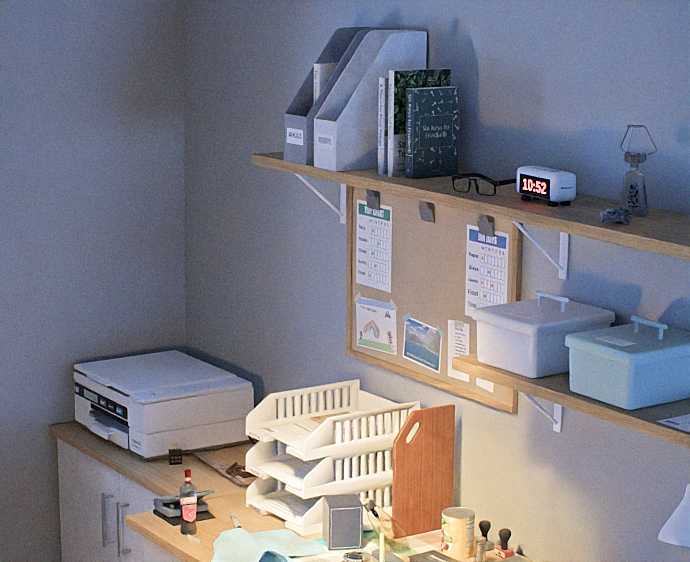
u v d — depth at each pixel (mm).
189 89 5005
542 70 3735
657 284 3511
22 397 4893
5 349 4838
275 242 4702
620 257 3594
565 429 3794
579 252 3698
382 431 4128
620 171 3567
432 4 4028
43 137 4799
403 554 3929
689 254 3065
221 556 3879
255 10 4668
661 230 3228
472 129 3955
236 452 4694
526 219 3427
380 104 3898
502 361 3565
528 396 3739
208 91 4917
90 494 4790
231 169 4855
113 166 4940
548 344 3501
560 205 3508
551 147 3738
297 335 4659
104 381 4733
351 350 4421
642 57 3477
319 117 4023
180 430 4635
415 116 3825
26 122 4761
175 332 5150
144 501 4517
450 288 4065
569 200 3496
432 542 4009
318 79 4091
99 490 4738
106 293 4995
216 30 4847
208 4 4870
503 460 3985
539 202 3544
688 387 3342
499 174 3893
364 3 4251
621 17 3514
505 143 3864
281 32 4572
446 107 3868
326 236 4495
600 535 3731
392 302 4259
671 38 3403
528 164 3807
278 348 4745
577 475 3775
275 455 4268
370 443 4113
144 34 4926
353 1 4288
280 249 4685
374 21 4224
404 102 3867
